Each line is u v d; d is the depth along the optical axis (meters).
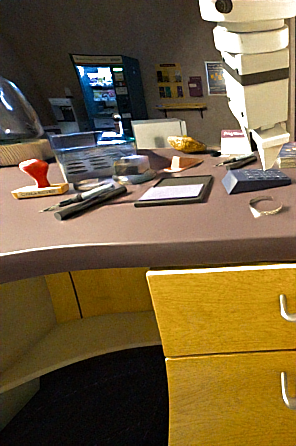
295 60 2.966
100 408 0.945
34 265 0.311
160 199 0.413
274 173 0.510
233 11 0.185
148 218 0.370
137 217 0.374
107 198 0.433
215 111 4.897
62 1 4.282
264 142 0.250
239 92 0.240
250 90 0.231
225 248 0.316
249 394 0.397
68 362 0.908
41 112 4.655
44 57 4.512
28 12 4.342
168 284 0.324
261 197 0.418
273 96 0.245
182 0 4.281
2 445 0.967
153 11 4.317
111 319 1.012
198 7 4.324
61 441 0.920
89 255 0.311
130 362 1.039
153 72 4.631
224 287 0.329
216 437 0.415
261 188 0.470
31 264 0.310
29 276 0.315
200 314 0.342
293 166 0.606
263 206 0.397
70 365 1.035
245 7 0.182
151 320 0.998
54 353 0.936
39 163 0.452
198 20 4.389
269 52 0.218
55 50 4.478
